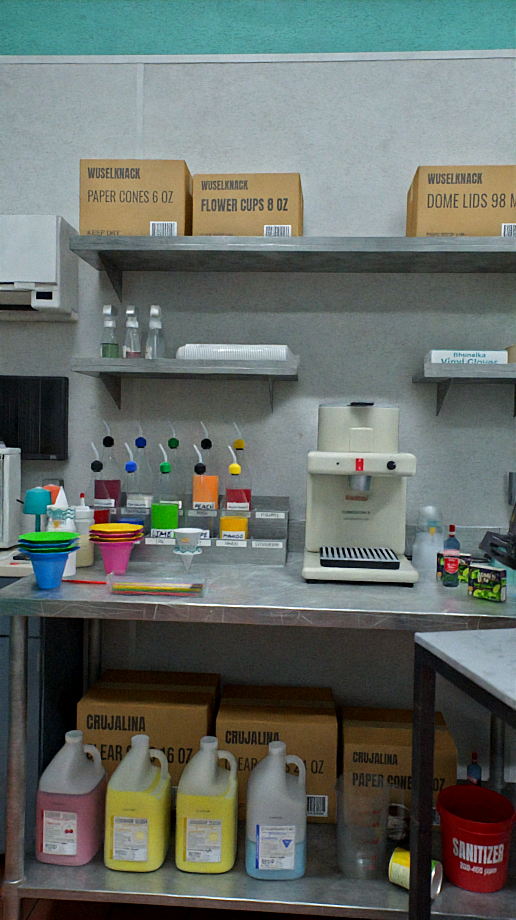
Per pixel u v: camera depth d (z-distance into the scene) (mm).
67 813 1694
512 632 1347
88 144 2247
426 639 1286
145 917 1865
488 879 1638
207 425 2252
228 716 1935
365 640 2242
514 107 2160
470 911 1580
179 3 2213
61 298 2101
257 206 1965
